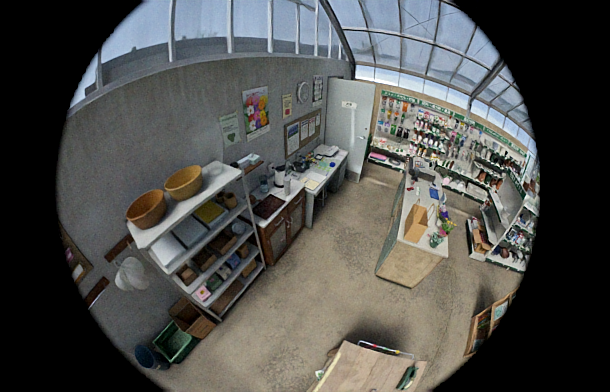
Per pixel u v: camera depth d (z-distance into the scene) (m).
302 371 1.235
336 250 2.485
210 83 1.193
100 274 0.681
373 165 4.339
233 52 1.261
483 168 2.834
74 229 0.493
